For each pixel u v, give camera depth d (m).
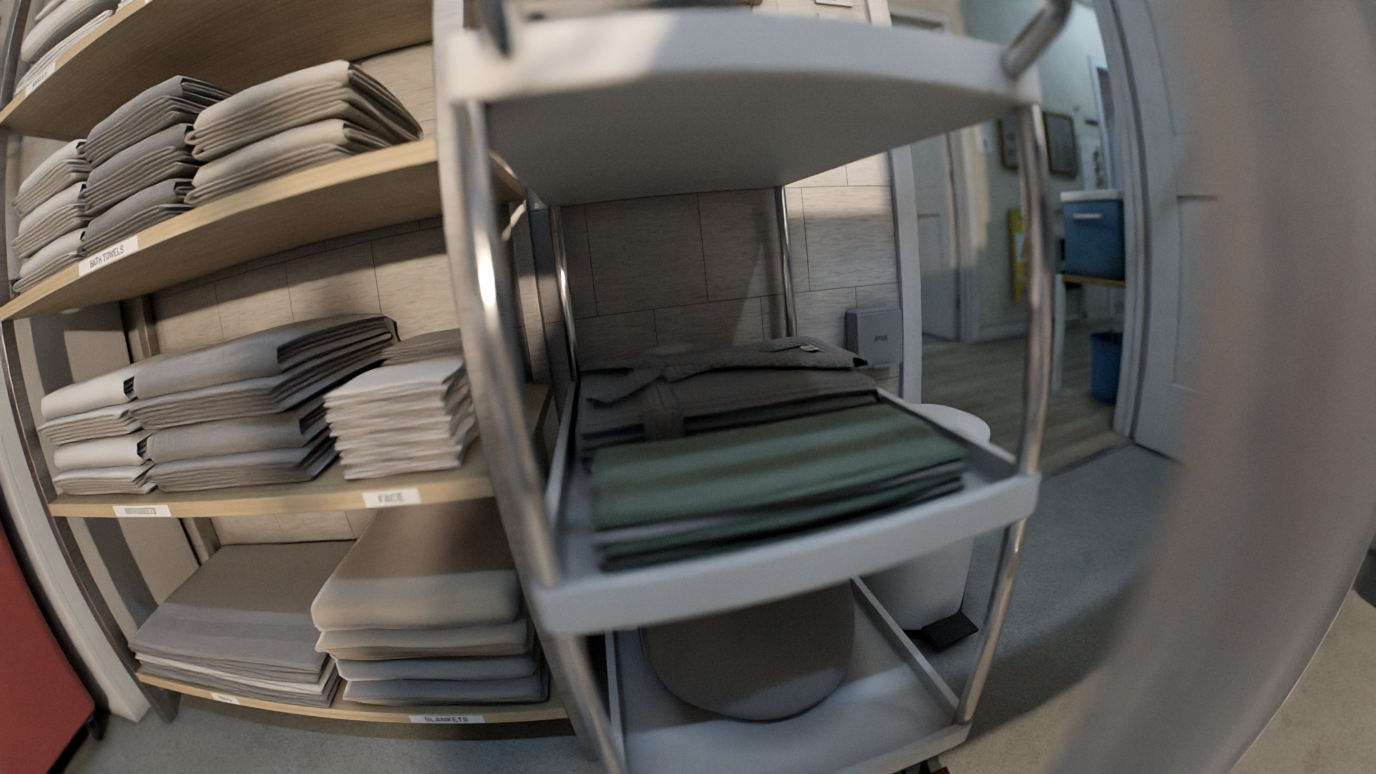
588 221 0.848
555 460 0.515
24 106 0.235
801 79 0.262
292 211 0.454
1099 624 0.651
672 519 0.368
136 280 0.499
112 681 0.410
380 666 0.530
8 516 0.305
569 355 0.837
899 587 0.759
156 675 0.453
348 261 0.782
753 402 0.558
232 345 0.450
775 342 0.758
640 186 0.687
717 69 0.248
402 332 0.828
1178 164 0.928
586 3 0.289
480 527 0.703
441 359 0.601
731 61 0.247
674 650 0.535
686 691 0.530
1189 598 0.058
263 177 0.405
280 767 0.479
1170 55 0.828
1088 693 0.523
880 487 0.392
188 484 0.444
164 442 0.433
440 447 0.504
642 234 0.868
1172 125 0.914
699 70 0.247
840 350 0.681
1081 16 2.517
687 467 0.434
